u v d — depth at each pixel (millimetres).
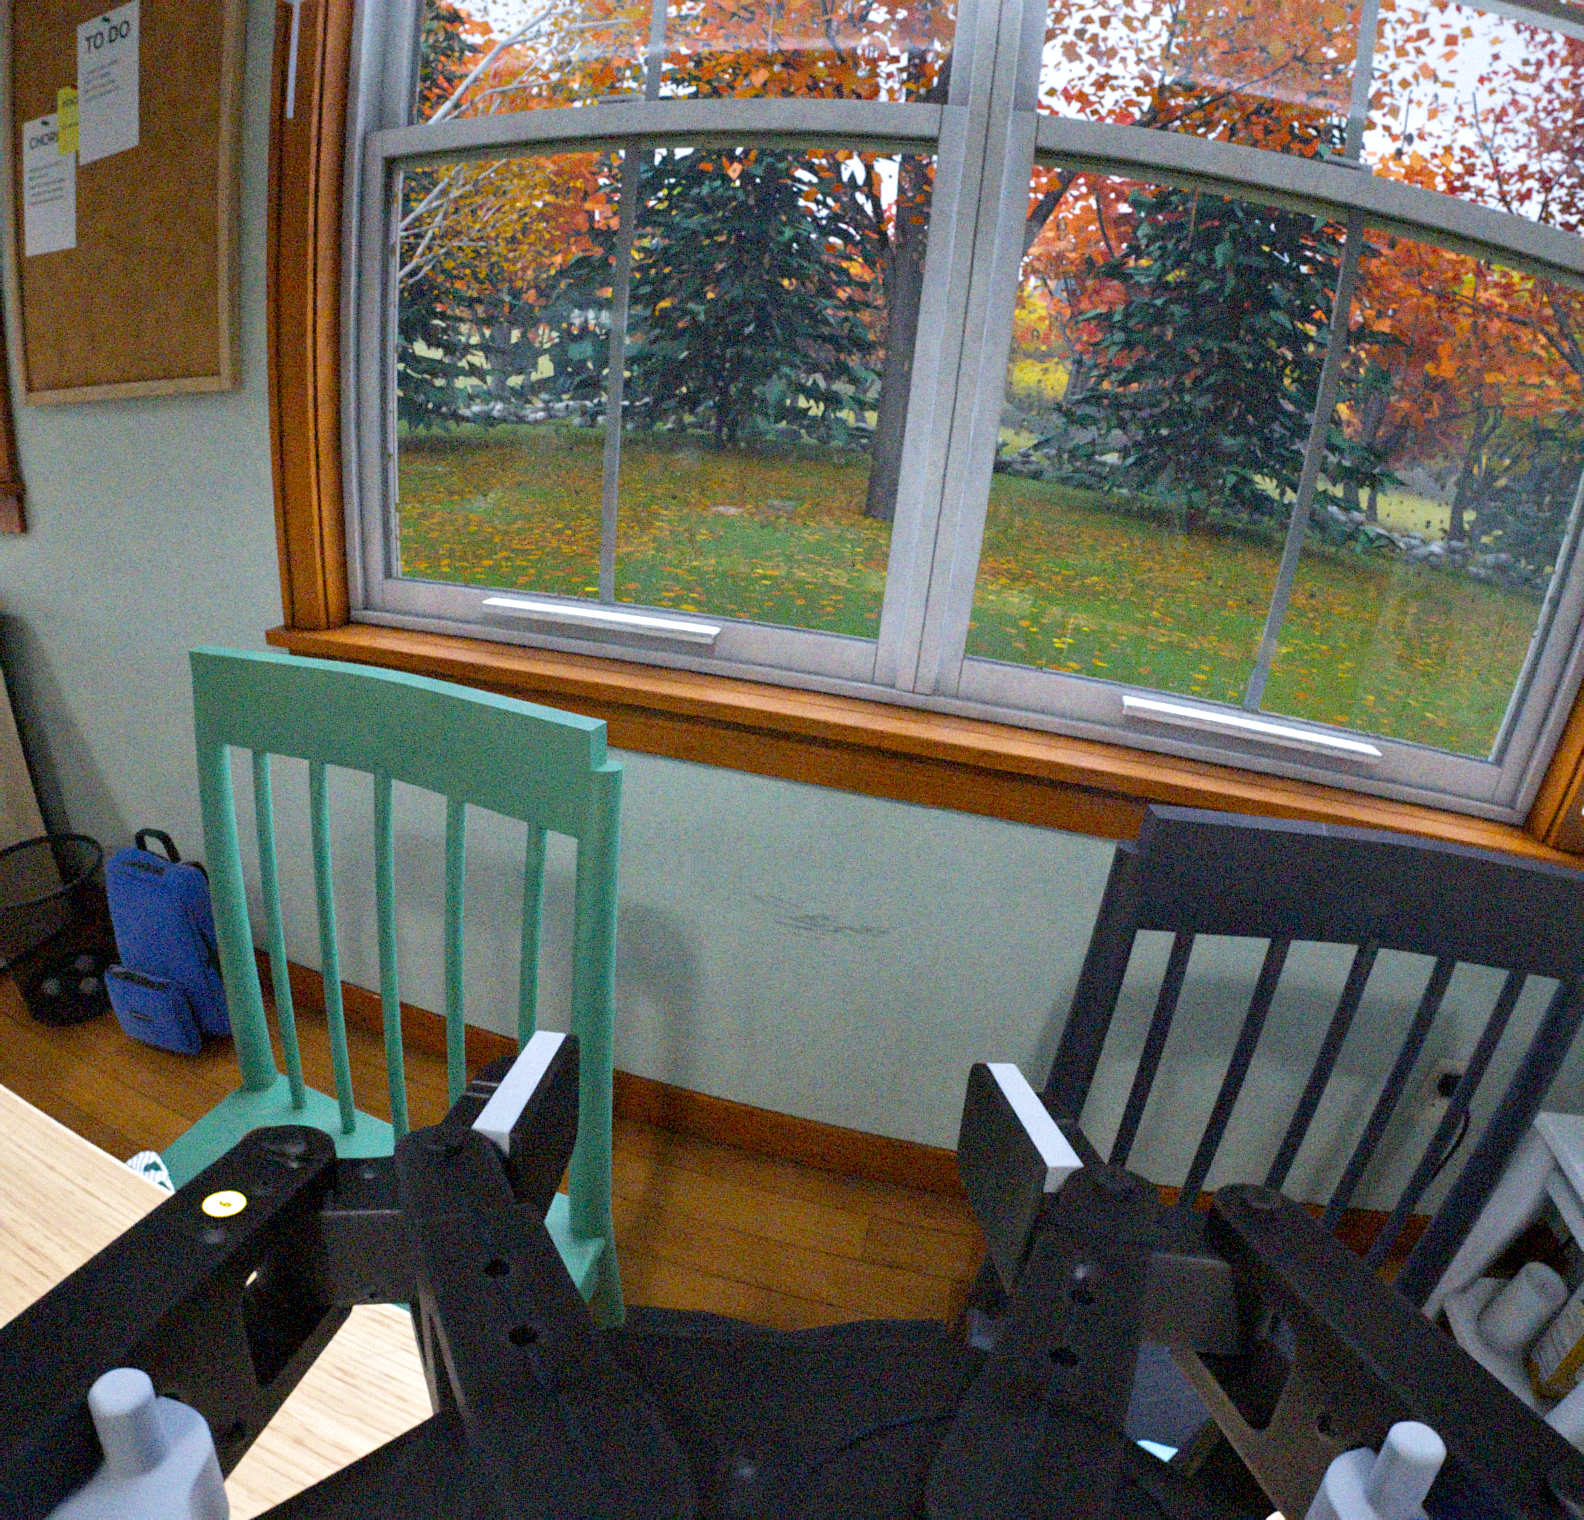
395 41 808
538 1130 107
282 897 1301
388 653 996
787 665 991
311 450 948
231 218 837
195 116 790
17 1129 295
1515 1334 746
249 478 996
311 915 1297
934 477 852
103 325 939
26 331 973
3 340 1003
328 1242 80
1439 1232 508
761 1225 1115
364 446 1002
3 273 957
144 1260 59
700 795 1020
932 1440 55
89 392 980
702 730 967
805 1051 1144
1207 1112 1035
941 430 831
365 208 871
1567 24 446
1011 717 935
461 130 811
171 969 1184
